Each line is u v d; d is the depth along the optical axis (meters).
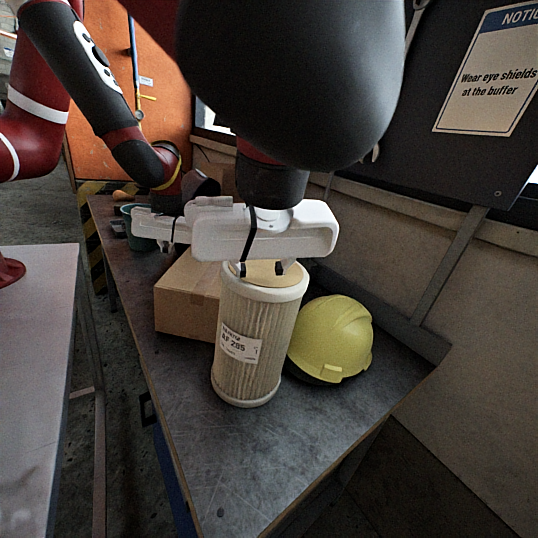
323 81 0.095
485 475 0.726
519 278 0.604
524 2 0.490
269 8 0.077
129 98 1.613
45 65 0.601
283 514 0.402
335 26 0.084
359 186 0.855
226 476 0.415
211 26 0.080
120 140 0.523
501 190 0.544
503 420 0.672
